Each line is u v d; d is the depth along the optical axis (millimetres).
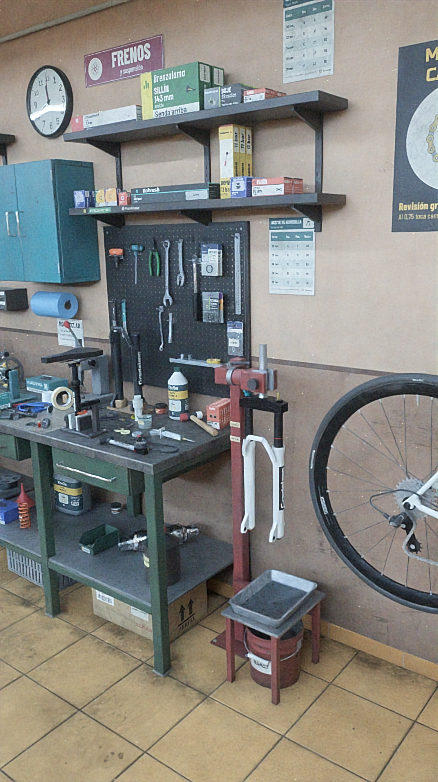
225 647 2750
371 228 2331
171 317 2968
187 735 2283
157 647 2574
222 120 2456
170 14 2678
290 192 2335
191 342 2941
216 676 2584
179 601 2822
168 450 2515
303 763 2153
